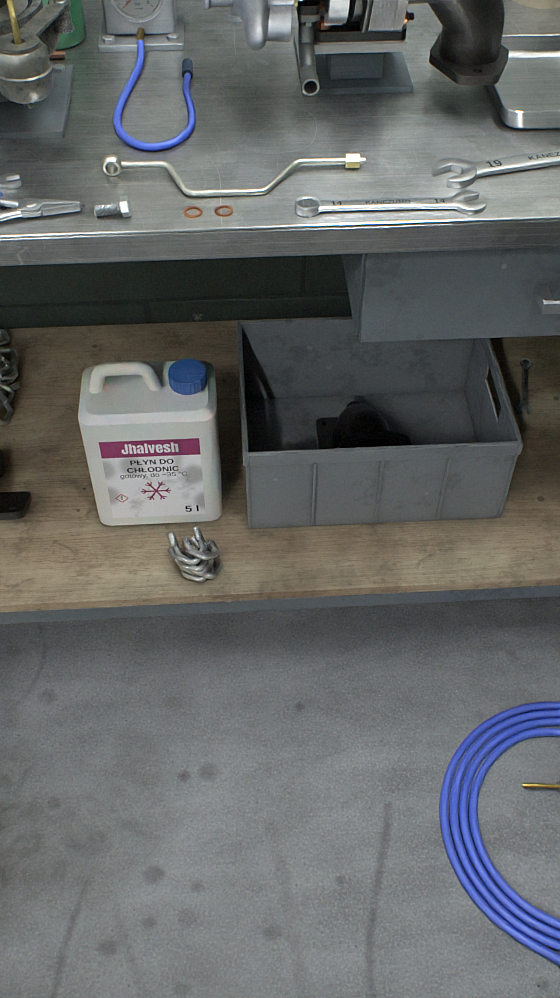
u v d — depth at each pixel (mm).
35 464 1598
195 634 1668
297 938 1345
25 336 1808
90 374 1391
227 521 1519
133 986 1305
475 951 1335
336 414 1670
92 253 934
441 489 1463
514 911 1359
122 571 1456
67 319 1885
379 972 1317
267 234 930
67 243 924
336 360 1638
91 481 1573
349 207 935
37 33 939
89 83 1108
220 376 1738
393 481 1443
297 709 1575
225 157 1005
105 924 1357
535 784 1478
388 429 1487
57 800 1474
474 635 1668
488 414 1549
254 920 1361
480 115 1062
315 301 1888
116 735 1544
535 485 1570
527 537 1500
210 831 1444
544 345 1795
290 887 1391
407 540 1496
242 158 1004
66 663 1630
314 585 1440
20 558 1472
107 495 1448
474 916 1365
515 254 1002
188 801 1474
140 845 1430
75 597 1425
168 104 1077
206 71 1127
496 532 1506
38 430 1649
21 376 1737
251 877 1400
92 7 1239
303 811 1464
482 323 1068
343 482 1438
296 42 1158
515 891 1387
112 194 959
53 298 1846
